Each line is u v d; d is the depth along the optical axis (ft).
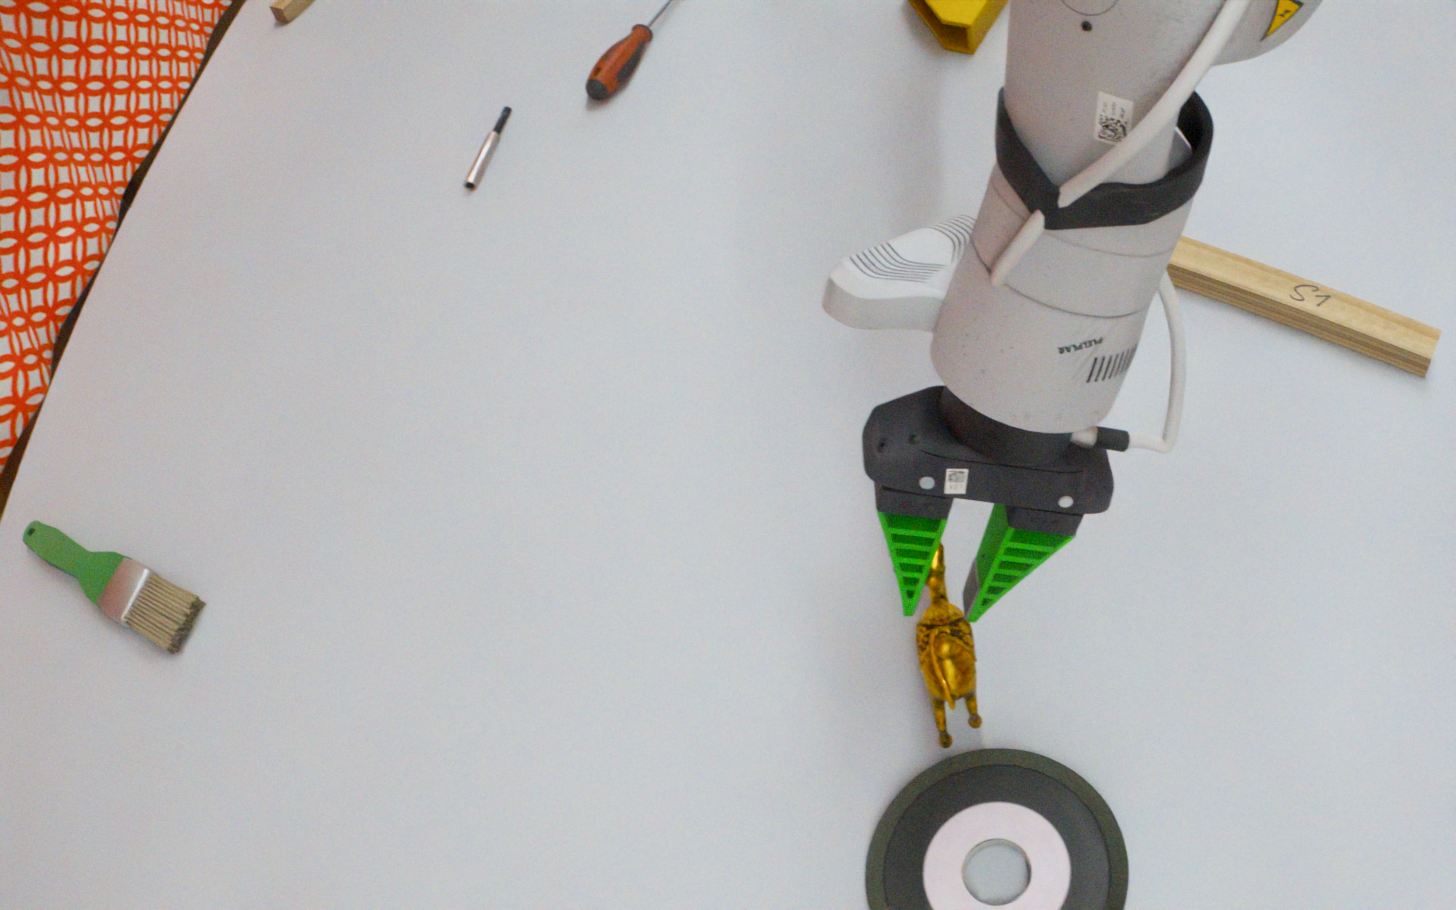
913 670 2.095
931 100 2.608
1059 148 1.214
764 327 2.371
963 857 1.945
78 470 2.325
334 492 2.261
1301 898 1.944
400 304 2.438
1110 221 1.257
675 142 2.583
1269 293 2.301
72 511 2.283
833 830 1.995
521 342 2.380
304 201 2.590
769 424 2.284
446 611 2.155
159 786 2.039
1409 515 2.194
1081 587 2.147
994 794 1.982
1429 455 2.241
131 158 2.685
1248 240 2.437
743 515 2.212
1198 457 2.241
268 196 2.611
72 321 4.534
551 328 2.390
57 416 2.393
